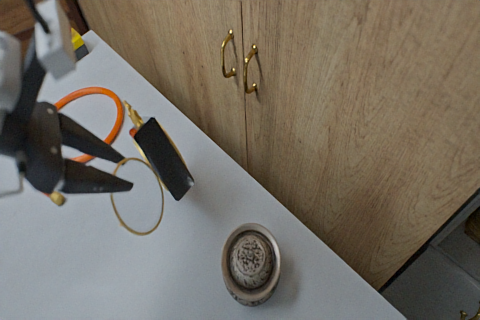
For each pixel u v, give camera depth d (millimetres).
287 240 592
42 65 290
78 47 918
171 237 611
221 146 1117
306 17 522
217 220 624
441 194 511
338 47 506
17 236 636
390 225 651
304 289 543
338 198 740
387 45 442
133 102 824
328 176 722
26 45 1583
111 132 749
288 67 623
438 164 485
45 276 587
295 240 591
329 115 609
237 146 1013
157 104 813
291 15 544
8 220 658
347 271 554
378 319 510
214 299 544
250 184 664
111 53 946
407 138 502
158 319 533
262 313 527
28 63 284
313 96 614
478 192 685
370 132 554
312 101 624
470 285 817
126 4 1066
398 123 499
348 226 774
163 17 912
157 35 1013
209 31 768
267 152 882
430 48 401
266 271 500
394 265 717
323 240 916
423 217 569
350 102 551
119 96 840
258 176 1017
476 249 843
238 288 497
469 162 445
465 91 397
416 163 515
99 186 378
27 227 645
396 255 691
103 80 880
